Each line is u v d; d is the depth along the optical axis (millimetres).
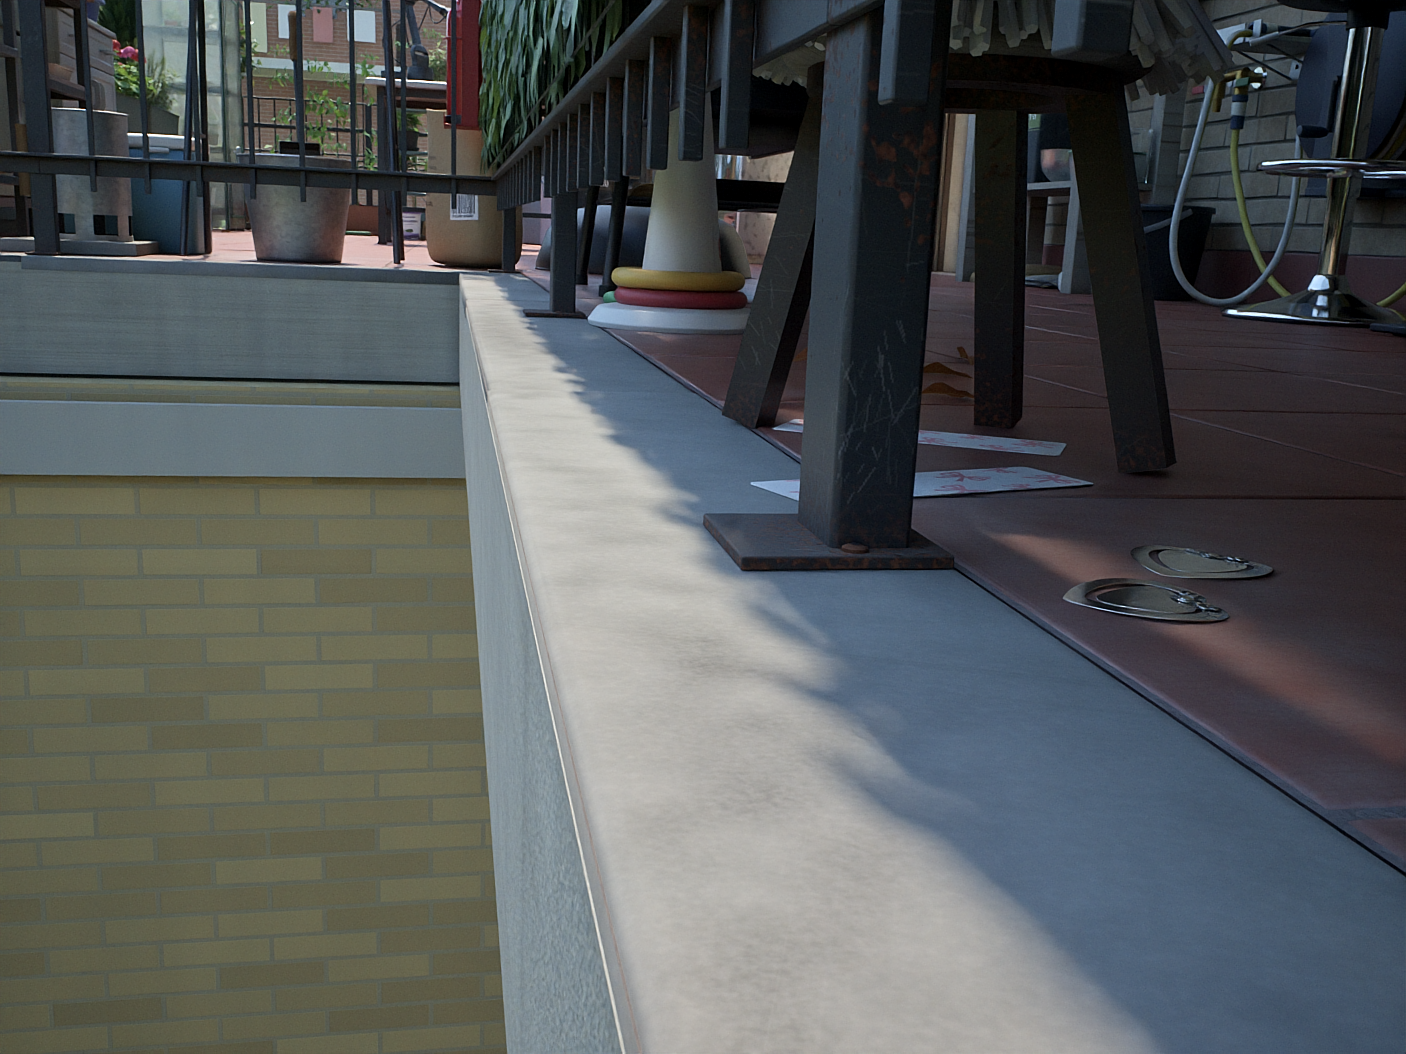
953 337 1634
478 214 3371
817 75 672
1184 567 474
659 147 744
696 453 677
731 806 259
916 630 383
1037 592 432
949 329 1788
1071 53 242
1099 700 330
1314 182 2840
